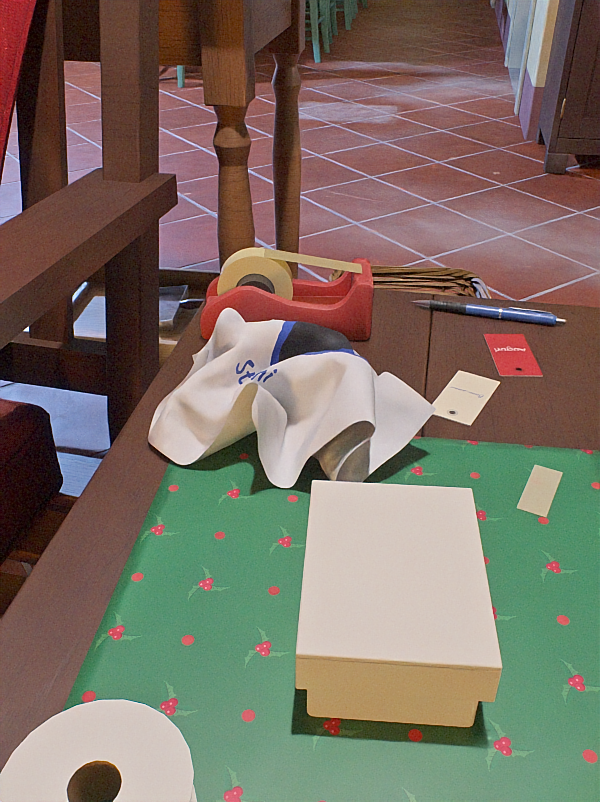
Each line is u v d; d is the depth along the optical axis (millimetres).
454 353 662
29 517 722
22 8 650
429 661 335
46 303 535
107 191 676
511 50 4130
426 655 338
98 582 443
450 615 356
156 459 538
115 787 330
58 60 697
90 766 322
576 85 2470
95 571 450
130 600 432
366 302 657
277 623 419
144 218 668
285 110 1207
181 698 380
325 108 3398
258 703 378
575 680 389
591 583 444
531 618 422
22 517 710
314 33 4196
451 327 702
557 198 2424
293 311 662
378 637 346
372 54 4498
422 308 733
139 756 322
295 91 1194
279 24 1052
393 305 738
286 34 1140
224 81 862
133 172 694
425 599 364
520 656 401
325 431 487
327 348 563
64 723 335
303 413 542
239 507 497
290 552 463
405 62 4297
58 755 323
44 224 604
